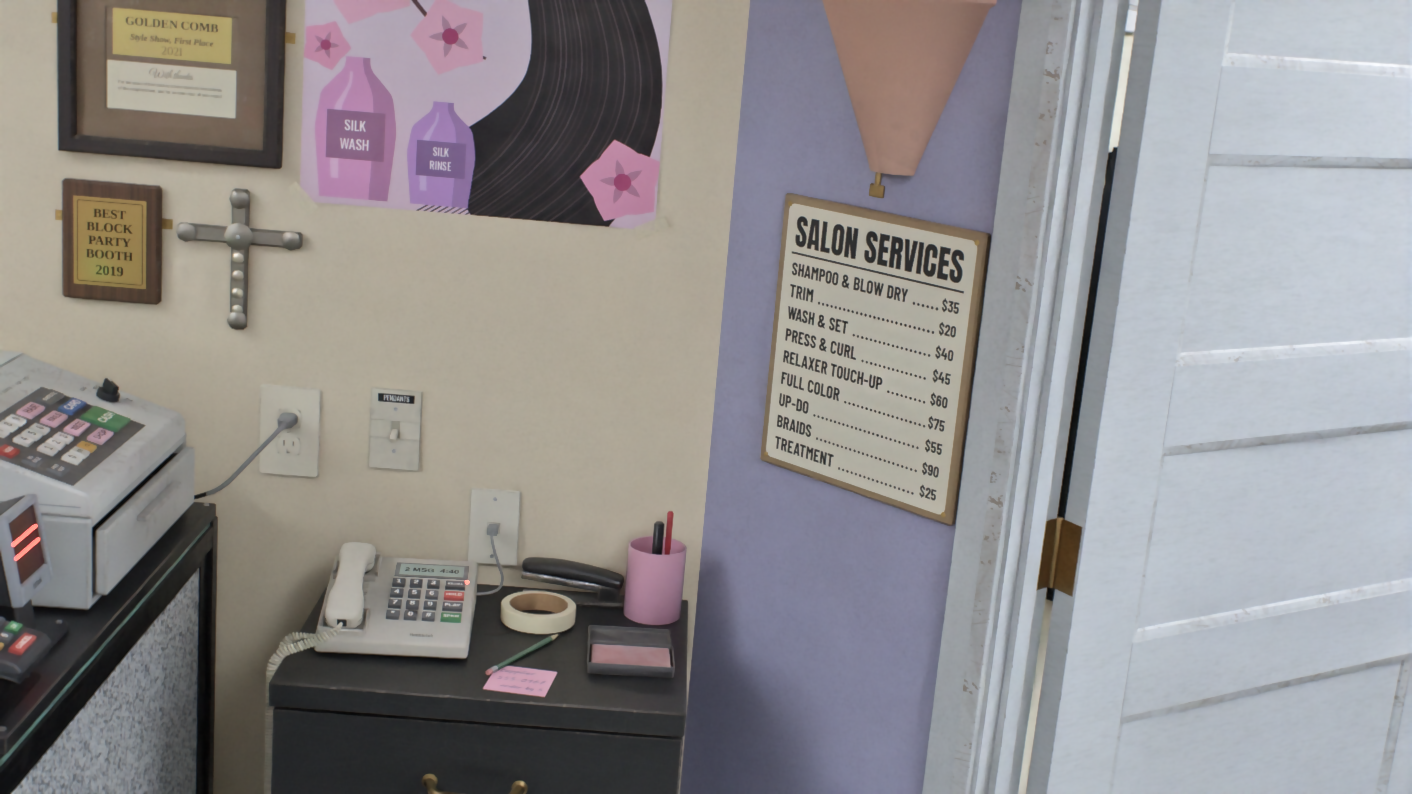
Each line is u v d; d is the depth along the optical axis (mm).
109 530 1886
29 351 2353
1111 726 2213
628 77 2267
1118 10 1961
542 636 2267
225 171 2295
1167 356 2094
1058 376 2029
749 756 2409
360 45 2255
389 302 2340
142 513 1989
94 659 1830
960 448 2079
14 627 1670
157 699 2102
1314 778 2501
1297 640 2382
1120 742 2243
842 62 2064
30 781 1682
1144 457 2117
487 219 2313
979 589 2075
